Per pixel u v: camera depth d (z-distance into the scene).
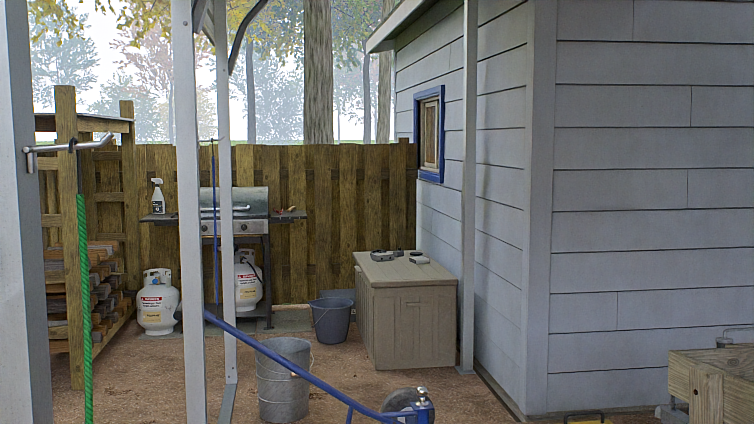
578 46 3.175
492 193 3.802
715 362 1.891
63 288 3.840
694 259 3.392
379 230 5.590
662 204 3.326
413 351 4.098
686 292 3.410
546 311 3.295
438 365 4.138
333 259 5.618
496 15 3.662
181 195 2.200
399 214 5.600
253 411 3.477
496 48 3.679
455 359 4.154
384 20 5.879
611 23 3.181
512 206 3.478
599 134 3.241
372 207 5.559
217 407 3.530
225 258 3.756
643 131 3.274
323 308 4.508
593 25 3.169
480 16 3.957
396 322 4.065
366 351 4.444
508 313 3.572
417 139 5.839
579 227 3.279
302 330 4.901
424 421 2.787
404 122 6.434
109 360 4.282
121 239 5.190
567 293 3.320
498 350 3.774
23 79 0.718
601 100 3.220
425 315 4.083
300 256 5.517
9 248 0.700
